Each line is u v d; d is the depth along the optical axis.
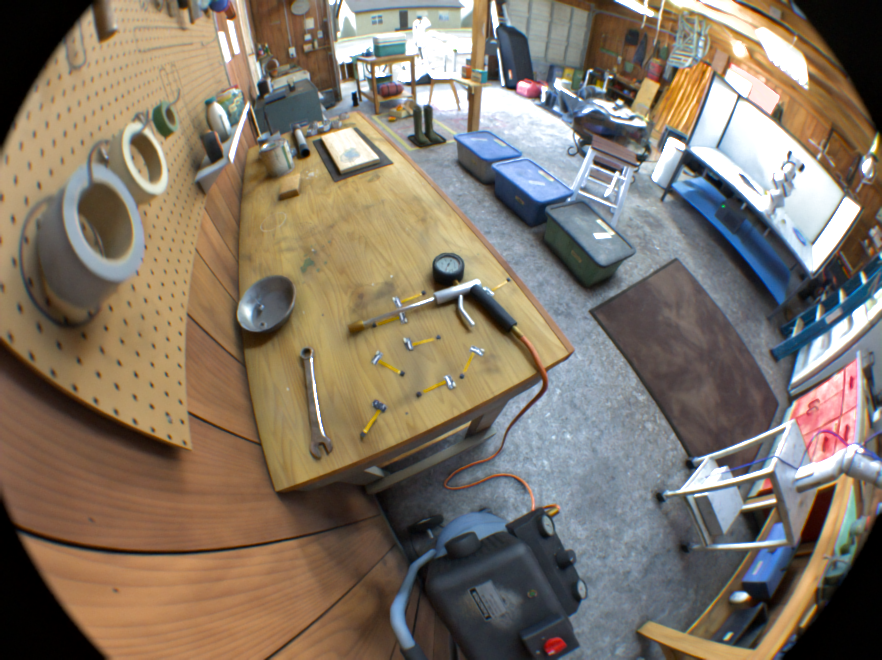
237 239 0.735
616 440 1.288
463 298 0.623
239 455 0.363
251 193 0.878
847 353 0.630
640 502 1.101
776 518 0.623
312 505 0.526
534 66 4.305
